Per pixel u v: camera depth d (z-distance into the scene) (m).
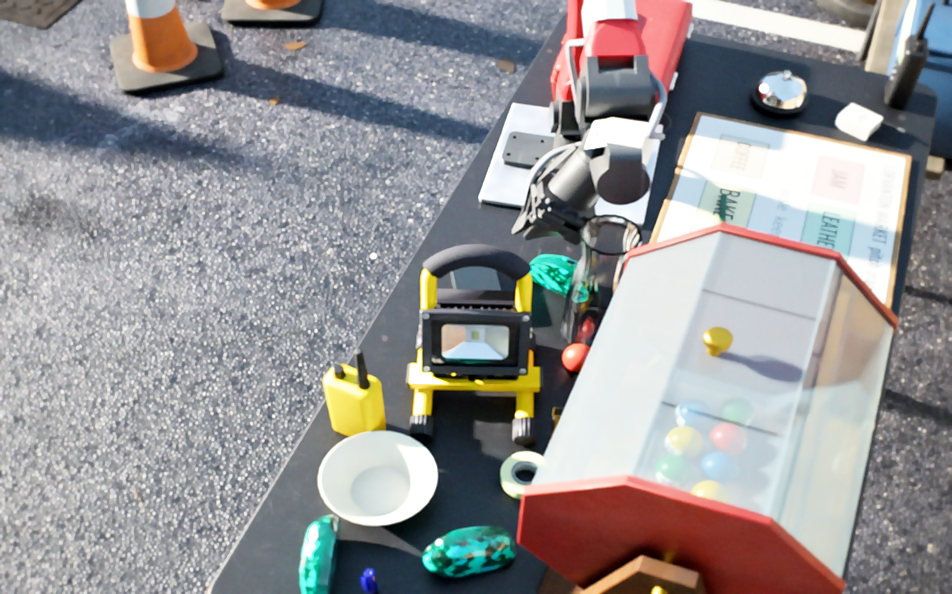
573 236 1.212
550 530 0.933
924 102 1.632
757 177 1.505
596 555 0.942
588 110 1.140
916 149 1.558
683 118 1.599
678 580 0.869
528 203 1.273
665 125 1.588
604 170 1.112
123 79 2.752
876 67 2.143
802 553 0.812
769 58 1.700
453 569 1.076
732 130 1.572
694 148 1.545
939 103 1.868
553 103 1.406
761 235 0.993
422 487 1.152
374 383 1.136
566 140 1.453
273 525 1.144
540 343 1.313
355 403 1.138
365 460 1.185
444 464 1.198
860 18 2.950
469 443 1.216
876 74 1.677
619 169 1.111
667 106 1.617
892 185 1.497
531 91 1.638
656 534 0.868
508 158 1.506
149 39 2.704
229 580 1.100
